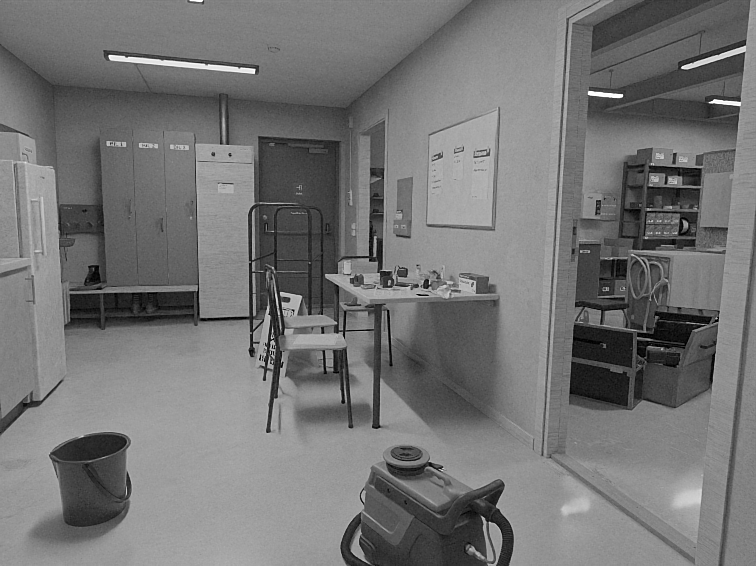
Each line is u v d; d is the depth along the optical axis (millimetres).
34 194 3066
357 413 3109
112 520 1986
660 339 3896
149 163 5408
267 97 5927
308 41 4004
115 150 5302
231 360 4196
